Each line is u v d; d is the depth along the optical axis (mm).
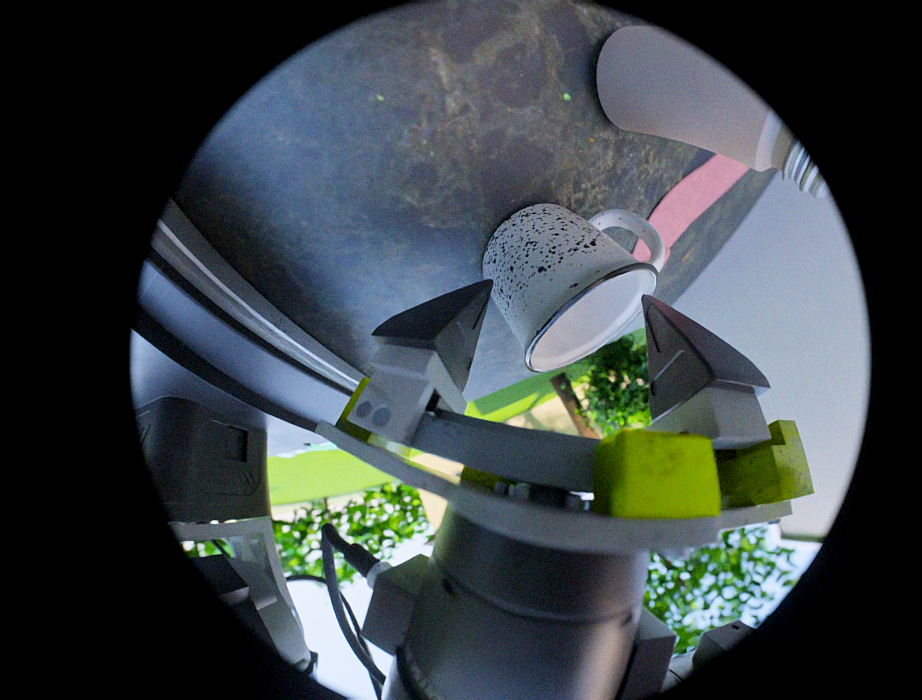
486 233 106
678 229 156
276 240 53
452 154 62
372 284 101
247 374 54
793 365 167
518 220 93
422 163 61
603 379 2761
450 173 69
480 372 278
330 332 112
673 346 53
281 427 86
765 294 197
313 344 105
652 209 126
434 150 58
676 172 93
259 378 60
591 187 97
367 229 75
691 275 304
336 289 91
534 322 84
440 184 72
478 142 61
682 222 147
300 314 89
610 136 68
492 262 106
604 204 112
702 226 168
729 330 298
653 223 138
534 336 82
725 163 80
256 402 63
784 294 160
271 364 59
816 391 121
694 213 139
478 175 75
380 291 108
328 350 121
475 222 97
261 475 64
